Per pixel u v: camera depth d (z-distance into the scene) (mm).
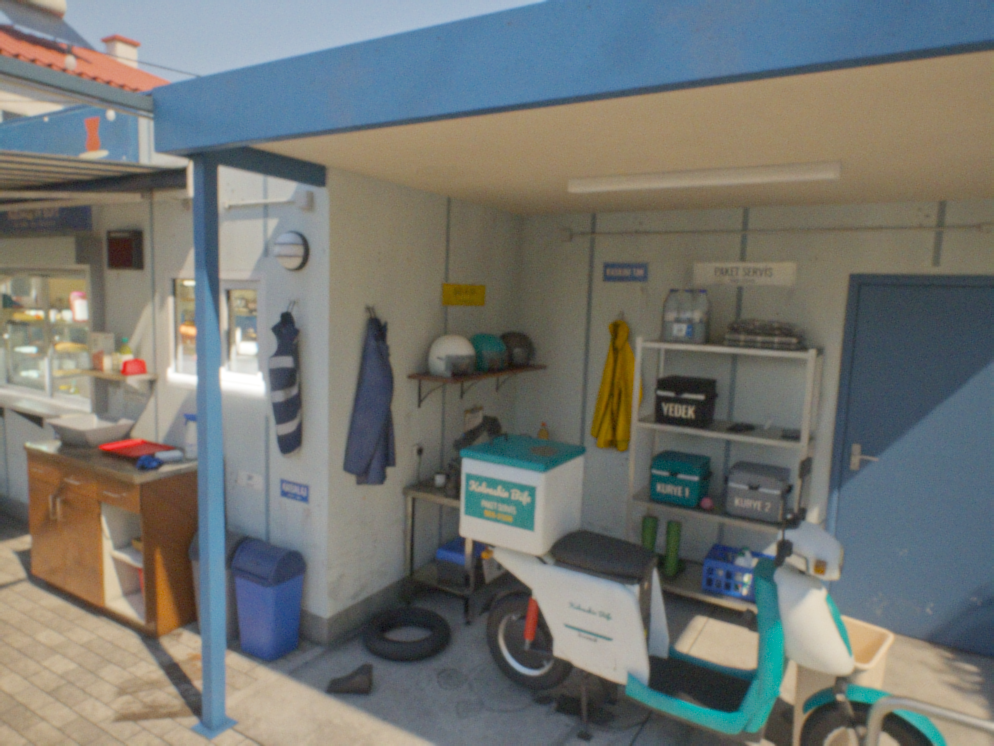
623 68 1553
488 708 3026
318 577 3483
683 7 1472
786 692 3233
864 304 3787
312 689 3123
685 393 3948
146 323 4084
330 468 3395
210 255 2578
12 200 4649
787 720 3015
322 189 3235
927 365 3656
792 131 2255
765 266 4035
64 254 4187
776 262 4001
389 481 3813
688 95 1903
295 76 2095
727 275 4153
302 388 3425
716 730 2512
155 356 4062
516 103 1704
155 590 3488
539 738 2833
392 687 3161
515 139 2511
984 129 2148
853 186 3234
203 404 2638
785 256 3977
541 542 2822
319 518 3441
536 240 4823
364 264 3471
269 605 3282
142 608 3600
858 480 3879
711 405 4039
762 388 4108
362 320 3497
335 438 3406
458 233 4173
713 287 4208
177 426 4009
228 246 3629
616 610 2704
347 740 2777
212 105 2310
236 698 3034
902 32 1269
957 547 3655
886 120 2085
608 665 2745
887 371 3756
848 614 3967
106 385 4364
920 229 3602
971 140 2291
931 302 3622
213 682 2774
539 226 4801
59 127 4313
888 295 3723
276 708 2972
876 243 3730
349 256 3372
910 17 1261
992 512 3561
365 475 3574
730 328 3851
